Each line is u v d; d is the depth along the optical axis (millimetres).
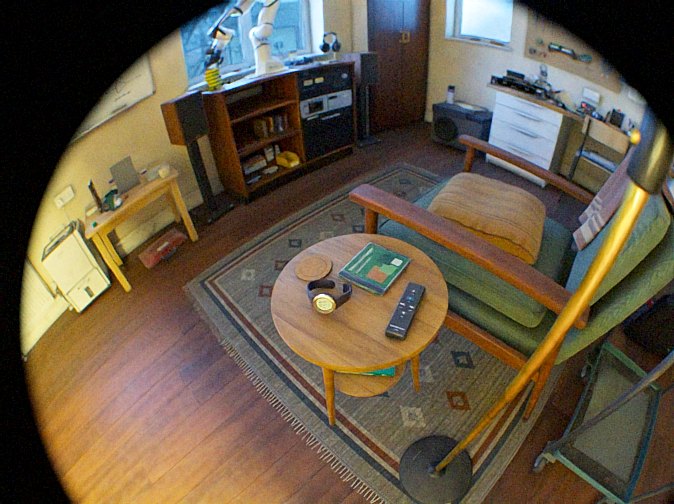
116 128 1139
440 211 895
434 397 1115
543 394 1098
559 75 1683
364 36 1838
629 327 1207
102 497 778
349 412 1086
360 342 644
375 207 820
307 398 1118
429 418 1067
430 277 754
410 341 644
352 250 816
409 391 1132
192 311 1380
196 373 1176
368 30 1765
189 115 1247
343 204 1872
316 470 961
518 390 398
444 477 912
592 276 224
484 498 883
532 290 655
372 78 1993
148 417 1038
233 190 1936
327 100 1777
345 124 2073
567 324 275
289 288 738
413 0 1710
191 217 1912
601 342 997
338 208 1845
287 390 1136
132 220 1634
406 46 2128
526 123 1825
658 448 873
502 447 984
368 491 915
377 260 778
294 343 644
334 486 928
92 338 1278
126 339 1278
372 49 1941
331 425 1050
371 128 2607
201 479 910
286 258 1575
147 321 1348
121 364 1187
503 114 1907
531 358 349
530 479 905
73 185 1099
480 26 1886
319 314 689
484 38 1970
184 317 1358
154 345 1259
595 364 962
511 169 2252
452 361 1204
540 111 1669
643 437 774
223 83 1418
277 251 1612
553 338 300
